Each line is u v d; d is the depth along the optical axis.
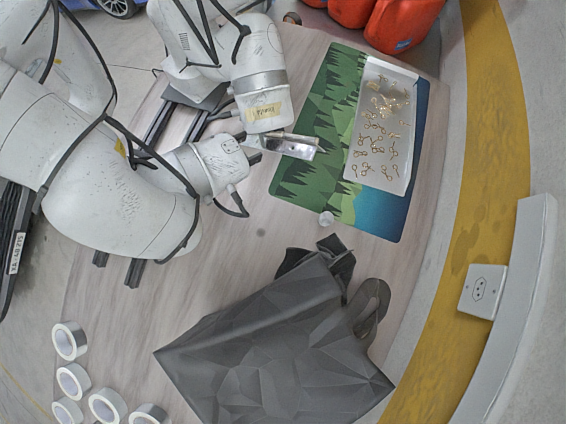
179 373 0.319
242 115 0.302
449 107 0.611
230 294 0.524
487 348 0.224
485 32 0.445
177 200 0.208
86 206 0.129
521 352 0.174
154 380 0.482
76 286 0.518
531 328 0.179
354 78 0.616
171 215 0.194
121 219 0.153
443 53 0.741
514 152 0.322
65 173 0.119
